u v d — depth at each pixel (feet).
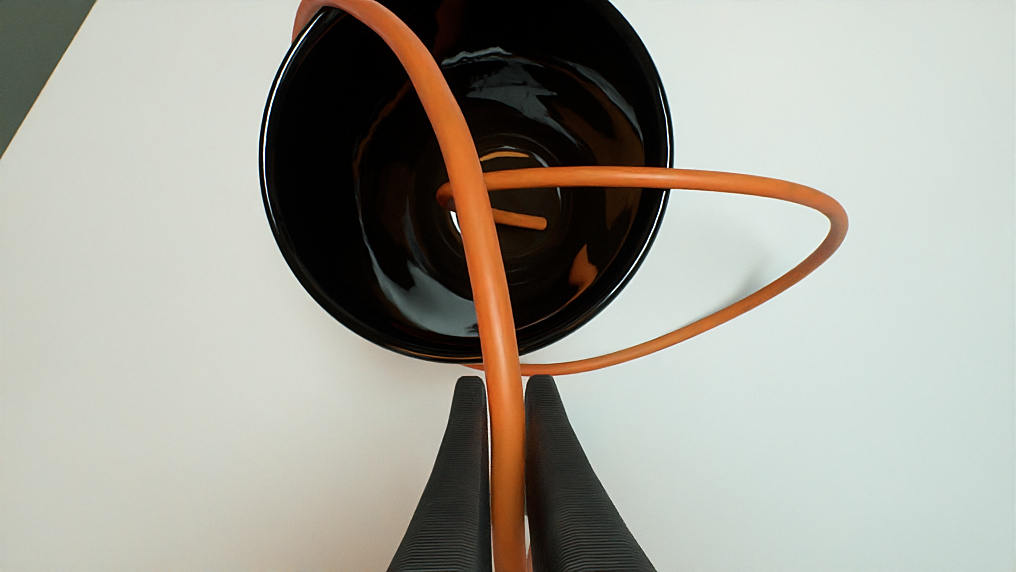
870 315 0.821
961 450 0.809
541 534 0.235
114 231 0.898
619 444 0.841
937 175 0.818
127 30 0.903
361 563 0.862
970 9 0.820
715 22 0.843
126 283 0.895
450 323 0.588
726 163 0.838
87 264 0.900
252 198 0.885
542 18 0.579
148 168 0.897
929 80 0.822
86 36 0.908
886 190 0.823
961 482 0.808
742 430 0.829
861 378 0.820
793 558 0.821
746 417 0.829
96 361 0.896
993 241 0.812
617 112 0.593
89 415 0.895
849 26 0.830
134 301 0.894
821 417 0.822
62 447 0.897
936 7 0.823
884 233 0.822
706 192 0.839
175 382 0.887
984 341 0.810
